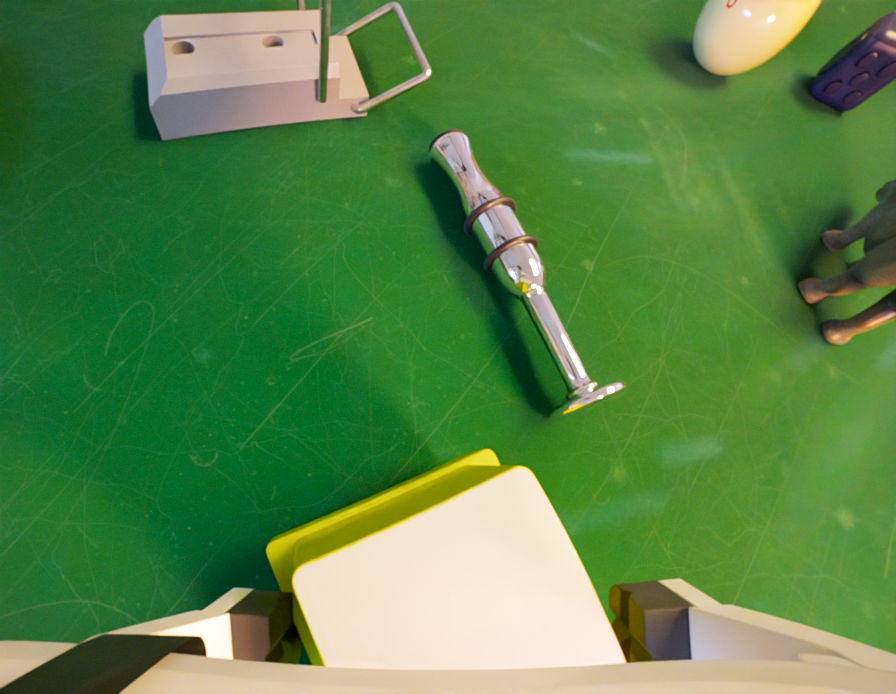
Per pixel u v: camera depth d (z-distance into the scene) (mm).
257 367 147
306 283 160
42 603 113
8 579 113
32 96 167
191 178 166
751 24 220
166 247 155
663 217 205
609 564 145
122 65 180
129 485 128
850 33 304
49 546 118
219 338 148
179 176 166
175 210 161
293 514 134
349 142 185
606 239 192
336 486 139
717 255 204
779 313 200
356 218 172
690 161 225
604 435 161
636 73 245
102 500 125
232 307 152
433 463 147
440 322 164
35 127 163
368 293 163
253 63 158
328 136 184
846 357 198
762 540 158
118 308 145
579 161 206
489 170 193
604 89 232
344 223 171
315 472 140
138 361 140
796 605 152
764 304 199
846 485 173
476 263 175
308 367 150
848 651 51
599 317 177
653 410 168
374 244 170
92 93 173
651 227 201
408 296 165
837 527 166
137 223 156
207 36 160
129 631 65
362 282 164
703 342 184
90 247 150
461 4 237
